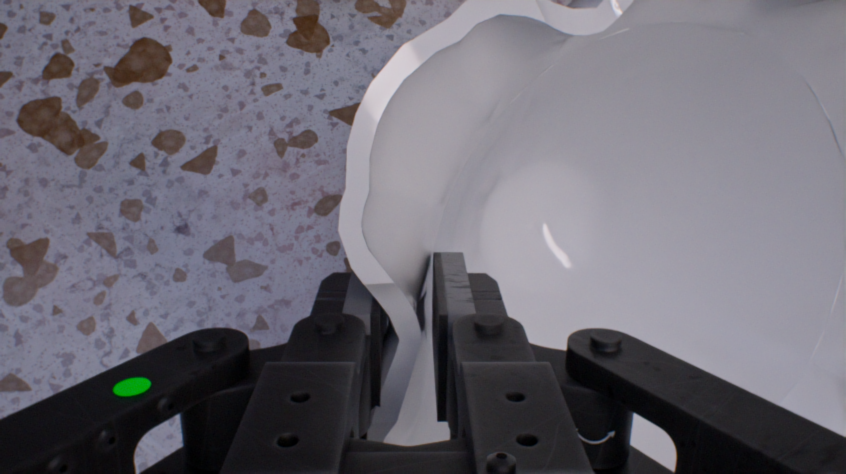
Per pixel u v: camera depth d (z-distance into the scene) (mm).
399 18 458
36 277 379
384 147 120
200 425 106
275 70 434
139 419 92
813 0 155
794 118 192
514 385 88
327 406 83
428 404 159
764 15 165
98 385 96
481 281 148
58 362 368
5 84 406
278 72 434
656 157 222
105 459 88
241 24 439
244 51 434
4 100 403
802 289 211
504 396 85
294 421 79
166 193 402
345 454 80
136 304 383
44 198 391
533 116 189
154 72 422
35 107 405
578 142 224
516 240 244
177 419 369
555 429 79
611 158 229
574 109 201
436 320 134
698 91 195
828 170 197
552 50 147
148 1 434
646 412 97
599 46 162
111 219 393
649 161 225
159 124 413
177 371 100
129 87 417
